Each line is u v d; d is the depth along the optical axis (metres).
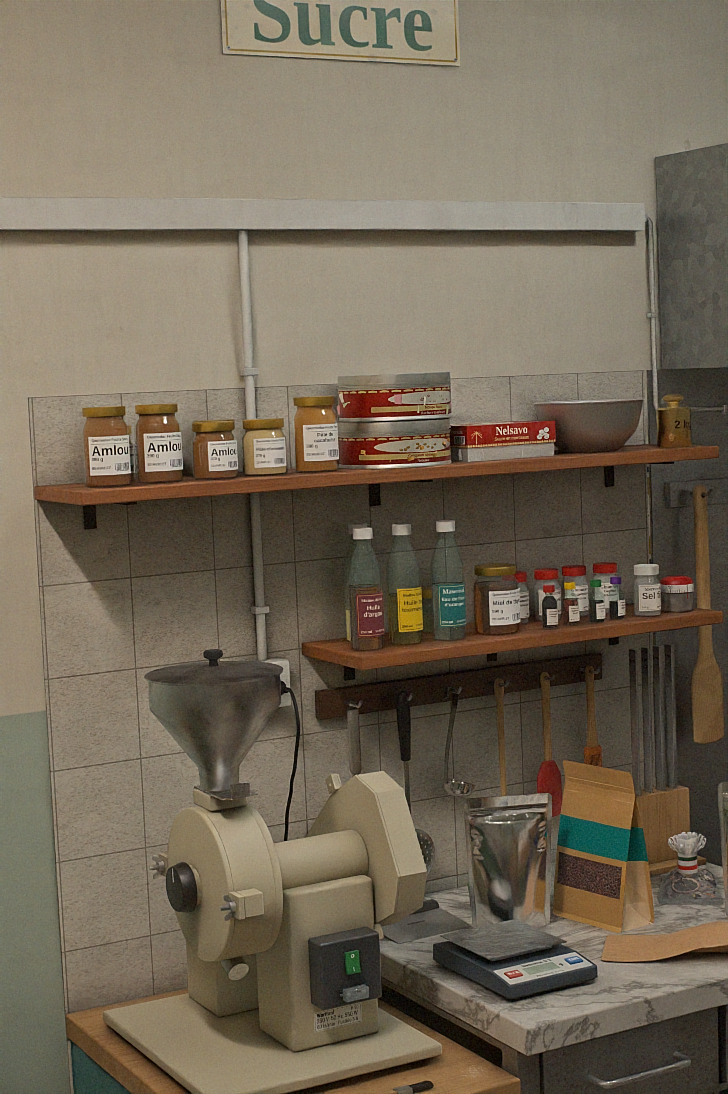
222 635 3.047
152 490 2.740
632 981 2.754
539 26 3.283
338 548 3.143
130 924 2.999
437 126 3.194
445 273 3.221
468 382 3.249
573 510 3.378
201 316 3.000
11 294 2.842
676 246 3.385
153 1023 2.800
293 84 3.053
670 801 3.364
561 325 3.347
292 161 3.062
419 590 3.042
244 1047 2.684
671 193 3.384
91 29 2.876
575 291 3.358
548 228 3.277
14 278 2.843
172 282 2.971
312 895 2.648
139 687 2.980
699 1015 2.771
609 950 2.895
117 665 2.959
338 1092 2.576
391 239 3.164
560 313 3.345
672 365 3.424
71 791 2.934
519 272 3.296
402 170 3.166
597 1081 2.654
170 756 3.015
